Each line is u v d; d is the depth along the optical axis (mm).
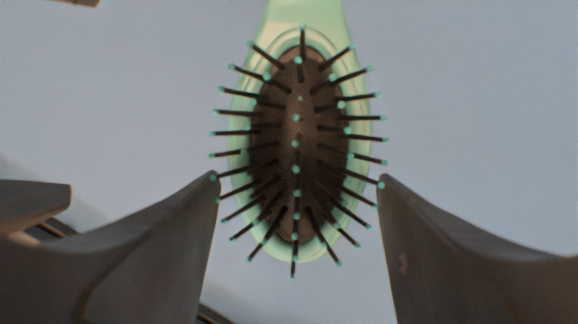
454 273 85
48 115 391
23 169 411
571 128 405
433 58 377
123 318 79
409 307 117
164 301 102
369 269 465
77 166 411
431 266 98
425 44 373
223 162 412
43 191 126
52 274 58
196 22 362
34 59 371
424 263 103
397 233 128
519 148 412
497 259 70
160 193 424
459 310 83
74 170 413
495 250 79
